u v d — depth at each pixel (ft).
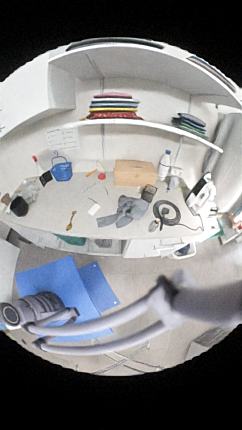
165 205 1.994
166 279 0.261
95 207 1.874
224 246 3.768
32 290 1.044
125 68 0.499
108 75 0.755
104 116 0.994
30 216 1.703
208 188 1.379
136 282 3.264
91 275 3.376
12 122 0.612
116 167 2.110
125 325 1.983
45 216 1.732
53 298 0.988
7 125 0.597
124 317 0.203
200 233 1.576
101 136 1.991
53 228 1.577
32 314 0.395
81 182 2.433
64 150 2.214
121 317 0.204
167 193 2.244
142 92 1.113
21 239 3.427
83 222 1.695
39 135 1.727
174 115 1.418
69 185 2.359
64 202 1.986
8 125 0.610
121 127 1.824
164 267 3.609
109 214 1.822
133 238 1.588
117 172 2.031
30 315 0.355
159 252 2.890
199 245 4.114
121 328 1.880
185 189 2.399
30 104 0.529
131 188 2.305
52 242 3.618
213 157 1.694
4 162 2.012
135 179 2.158
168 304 0.199
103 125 1.774
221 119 0.960
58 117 1.479
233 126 0.640
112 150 2.296
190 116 0.927
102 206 1.939
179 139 1.873
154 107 1.366
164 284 0.247
